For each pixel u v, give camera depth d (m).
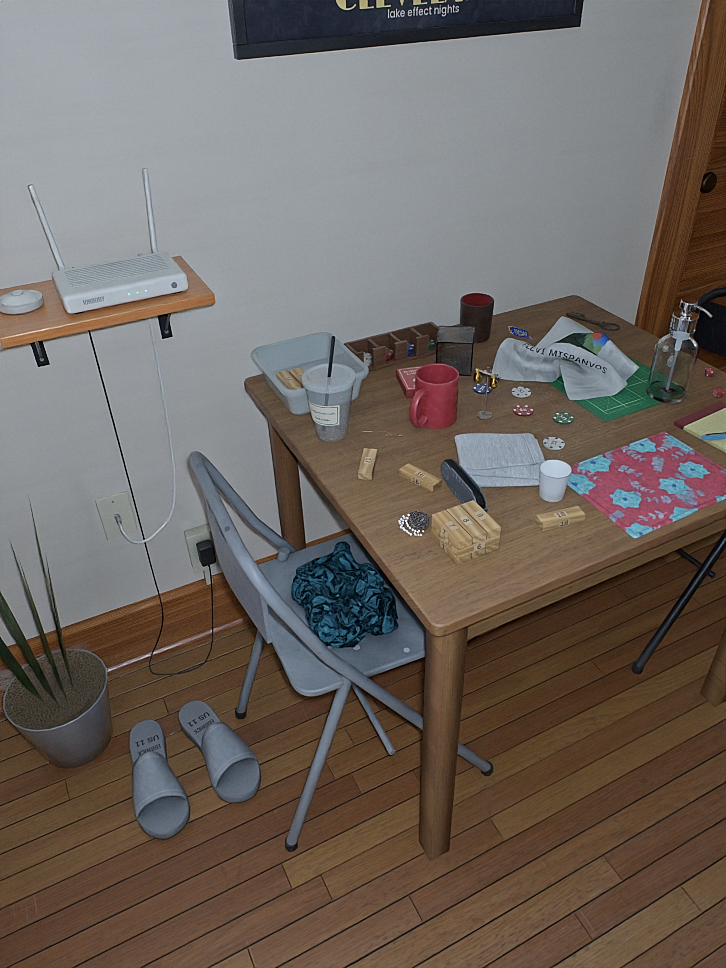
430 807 1.383
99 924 1.412
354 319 1.682
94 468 1.584
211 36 1.252
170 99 1.275
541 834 1.528
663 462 1.292
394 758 1.676
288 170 1.433
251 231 1.464
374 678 1.855
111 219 1.335
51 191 1.267
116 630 1.829
